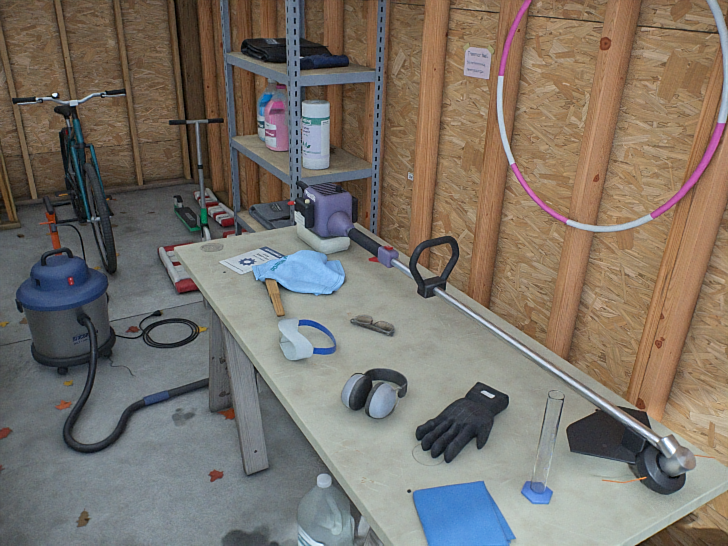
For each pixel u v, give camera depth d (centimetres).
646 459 128.0
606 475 133.2
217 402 261.0
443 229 258.6
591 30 177.2
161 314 337.0
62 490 222.5
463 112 232.8
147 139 520.2
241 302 198.5
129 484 225.8
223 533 207.2
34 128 475.3
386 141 283.6
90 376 265.1
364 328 185.8
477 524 119.0
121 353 302.1
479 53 218.9
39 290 271.1
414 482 130.0
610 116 173.4
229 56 295.0
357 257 232.0
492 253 231.1
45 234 433.0
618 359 192.0
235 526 209.9
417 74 253.1
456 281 257.8
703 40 150.3
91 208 393.2
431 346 177.7
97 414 260.6
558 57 189.3
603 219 186.5
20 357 297.0
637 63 166.7
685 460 123.7
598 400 139.2
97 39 472.9
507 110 207.4
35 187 491.9
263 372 166.5
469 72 225.4
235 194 333.0
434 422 142.4
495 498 126.6
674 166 163.3
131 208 483.6
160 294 357.6
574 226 182.6
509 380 163.7
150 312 339.3
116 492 222.2
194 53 498.6
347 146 316.8
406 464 134.7
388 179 288.6
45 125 478.2
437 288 183.5
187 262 224.6
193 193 505.2
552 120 196.2
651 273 175.7
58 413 260.6
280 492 224.0
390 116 276.7
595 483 131.0
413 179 254.8
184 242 426.1
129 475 229.8
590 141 174.3
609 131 175.6
